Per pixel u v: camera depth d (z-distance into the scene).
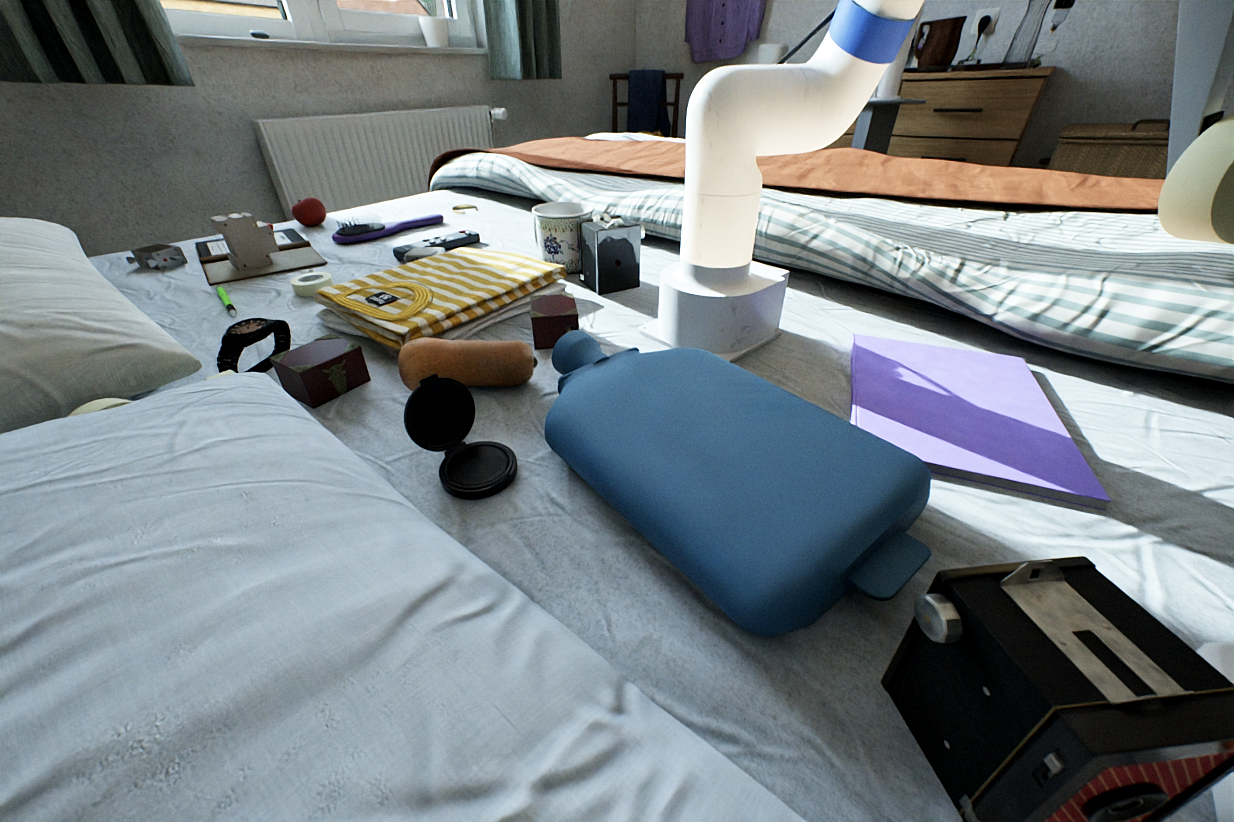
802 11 2.573
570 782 0.141
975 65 2.023
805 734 0.251
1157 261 0.600
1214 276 0.522
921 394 0.490
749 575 0.277
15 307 0.452
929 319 0.657
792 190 1.038
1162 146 1.780
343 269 0.849
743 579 0.277
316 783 0.131
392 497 0.270
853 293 0.735
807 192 1.025
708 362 0.462
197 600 0.176
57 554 0.189
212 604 0.175
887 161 1.217
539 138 2.788
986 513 0.373
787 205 0.727
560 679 0.173
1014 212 0.862
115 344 0.447
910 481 0.329
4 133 1.377
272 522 0.218
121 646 0.159
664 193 0.890
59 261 0.575
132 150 1.560
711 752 0.172
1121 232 0.732
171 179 1.645
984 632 0.201
